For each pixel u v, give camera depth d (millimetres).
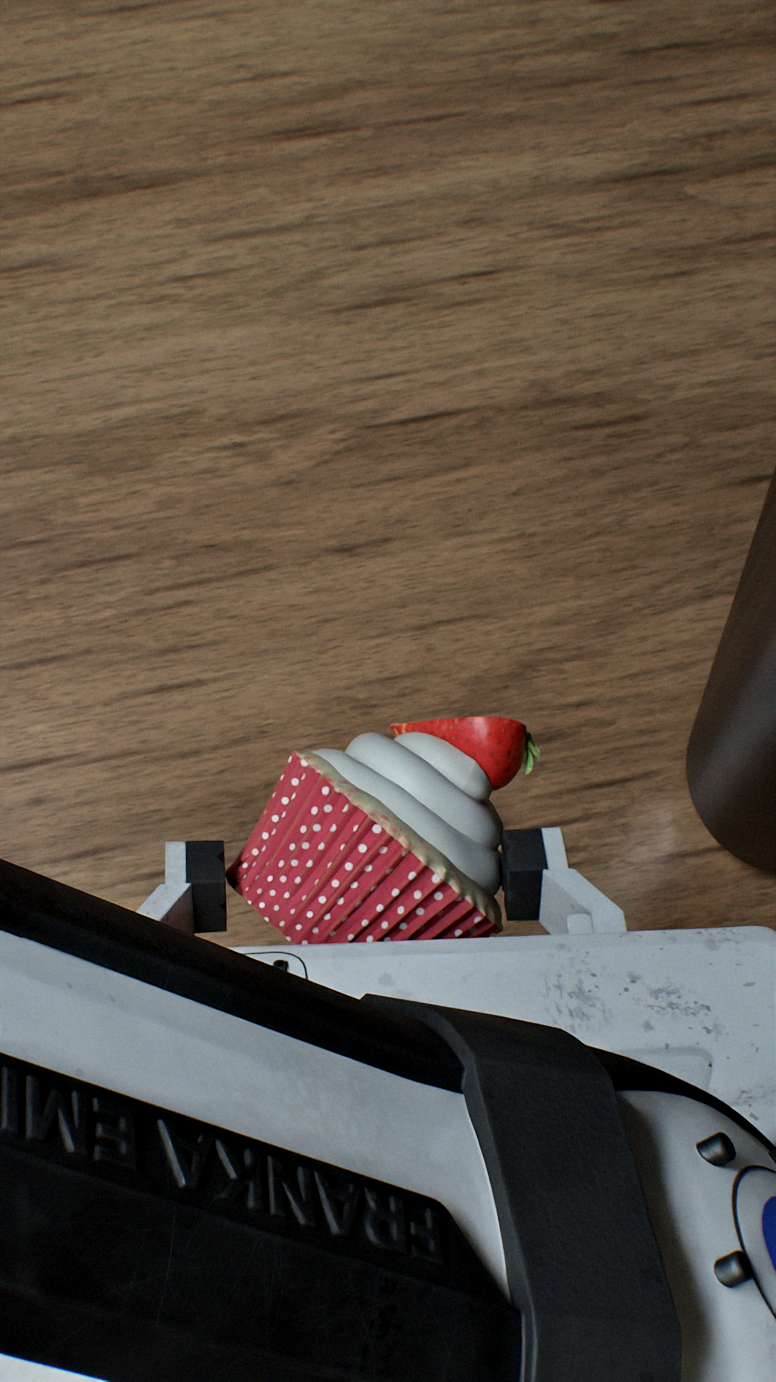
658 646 885
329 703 873
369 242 922
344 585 885
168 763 865
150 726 868
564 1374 287
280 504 892
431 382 908
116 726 867
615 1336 292
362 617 882
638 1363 292
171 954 285
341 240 922
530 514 896
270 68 940
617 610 888
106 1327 252
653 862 864
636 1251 302
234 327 910
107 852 855
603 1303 294
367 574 887
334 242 921
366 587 885
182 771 864
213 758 866
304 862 598
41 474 891
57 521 886
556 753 872
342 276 918
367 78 941
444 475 898
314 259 919
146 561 884
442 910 596
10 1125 248
